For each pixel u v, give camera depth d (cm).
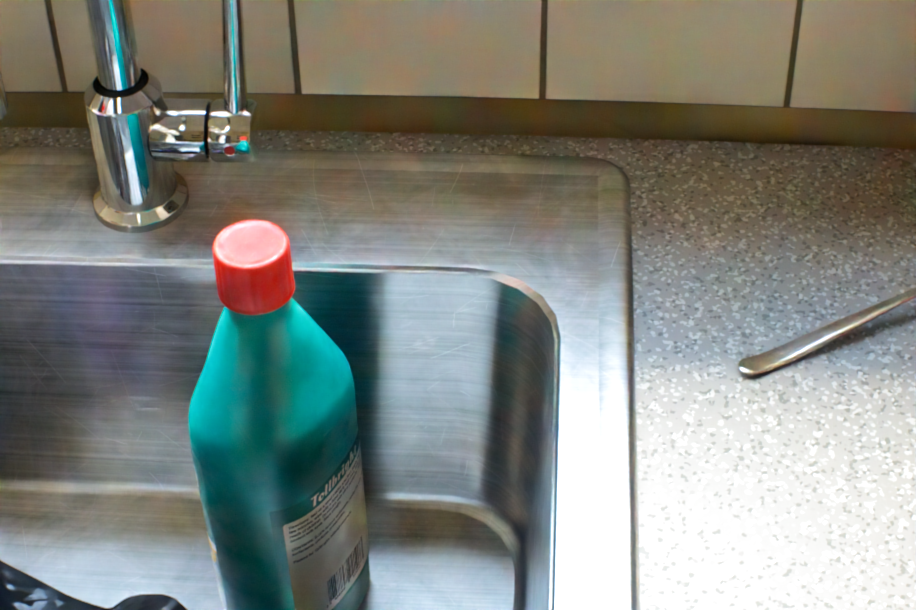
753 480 76.5
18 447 97.2
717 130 95.9
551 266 87.1
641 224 89.9
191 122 86.1
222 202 91.2
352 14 91.3
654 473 76.9
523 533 94.8
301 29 92.1
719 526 74.5
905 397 80.2
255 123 87.2
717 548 73.6
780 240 88.8
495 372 90.7
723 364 82.0
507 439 92.9
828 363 82.0
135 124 85.4
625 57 92.3
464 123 96.6
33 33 93.1
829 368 81.7
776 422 79.1
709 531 74.3
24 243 89.0
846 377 81.3
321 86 94.8
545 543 77.3
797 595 71.6
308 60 93.6
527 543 93.5
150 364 92.3
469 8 90.6
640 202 91.2
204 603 92.5
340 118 96.8
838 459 77.3
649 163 93.7
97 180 92.8
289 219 90.1
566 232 89.1
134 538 95.9
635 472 76.7
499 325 88.6
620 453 77.3
